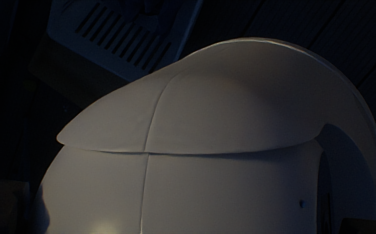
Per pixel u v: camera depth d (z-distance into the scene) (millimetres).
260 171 142
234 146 140
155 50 1995
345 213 192
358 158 186
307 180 147
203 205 136
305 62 214
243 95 153
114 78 2129
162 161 141
